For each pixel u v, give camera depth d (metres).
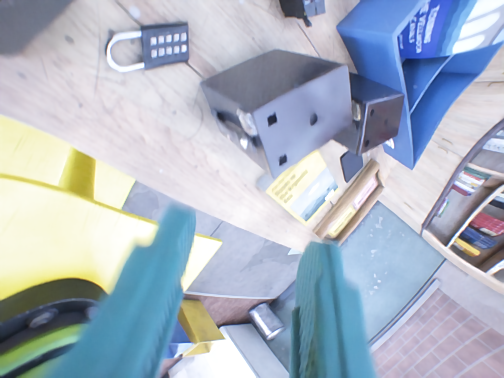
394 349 1.829
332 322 0.060
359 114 0.273
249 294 2.394
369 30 0.267
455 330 1.652
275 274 2.435
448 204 1.893
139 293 0.054
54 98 0.183
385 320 2.016
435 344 1.683
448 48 0.326
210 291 1.962
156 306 0.053
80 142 0.220
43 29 0.158
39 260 0.271
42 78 0.172
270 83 0.211
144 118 0.256
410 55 0.373
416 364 1.703
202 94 0.281
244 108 0.191
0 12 0.117
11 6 0.119
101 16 0.171
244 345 2.368
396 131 0.340
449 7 0.289
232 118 0.237
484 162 1.952
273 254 2.163
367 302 2.237
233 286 2.116
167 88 0.251
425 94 0.591
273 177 0.238
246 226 0.471
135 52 0.204
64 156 0.774
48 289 0.285
